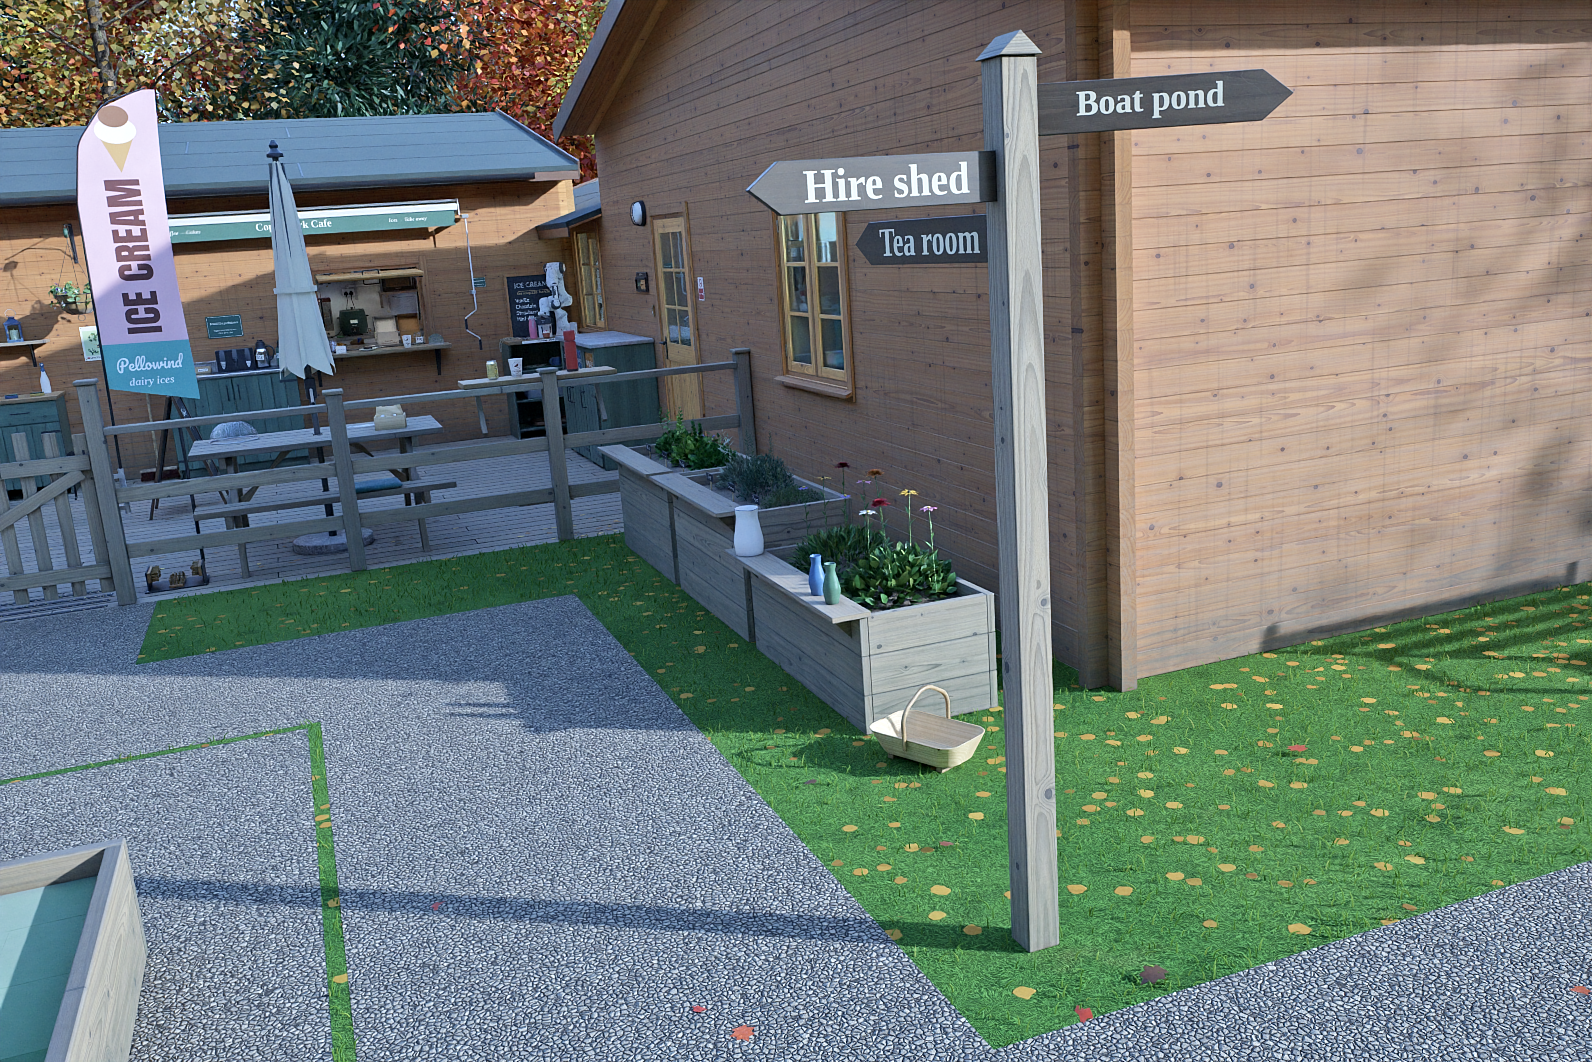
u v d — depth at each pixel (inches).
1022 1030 118.79
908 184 112.24
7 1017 112.55
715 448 282.77
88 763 199.89
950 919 138.45
